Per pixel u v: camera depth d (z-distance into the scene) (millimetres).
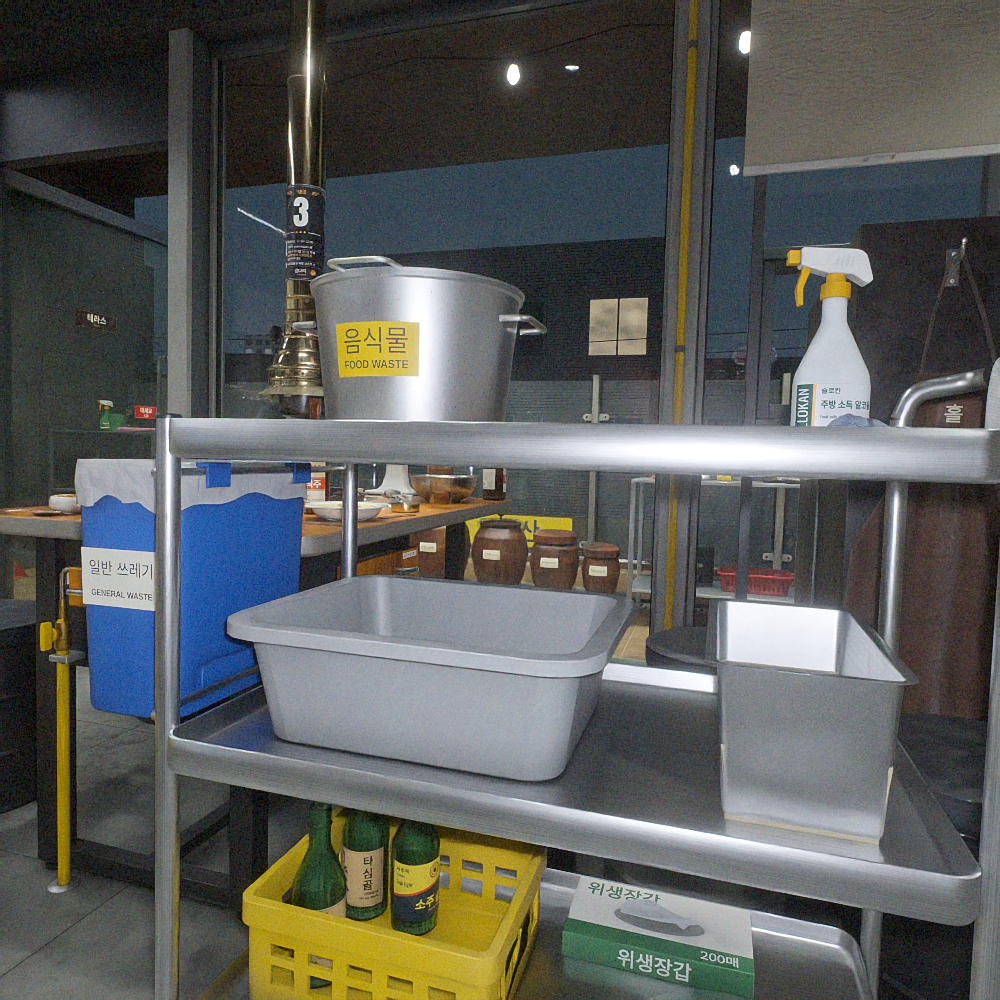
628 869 1214
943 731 1107
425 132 4267
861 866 539
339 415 835
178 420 710
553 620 989
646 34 3222
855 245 1335
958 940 926
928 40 1997
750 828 635
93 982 1128
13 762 1647
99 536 853
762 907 1162
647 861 588
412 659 694
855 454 528
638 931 935
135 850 1499
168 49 2832
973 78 1969
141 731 2125
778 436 543
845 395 847
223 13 2625
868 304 1288
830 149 2084
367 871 973
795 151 2112
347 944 788
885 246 1276
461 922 983
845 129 2070
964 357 1247
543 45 3331
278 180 5092
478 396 831
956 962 928
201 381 2828
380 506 1414
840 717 609
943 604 1240
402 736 744
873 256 1283
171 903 770
